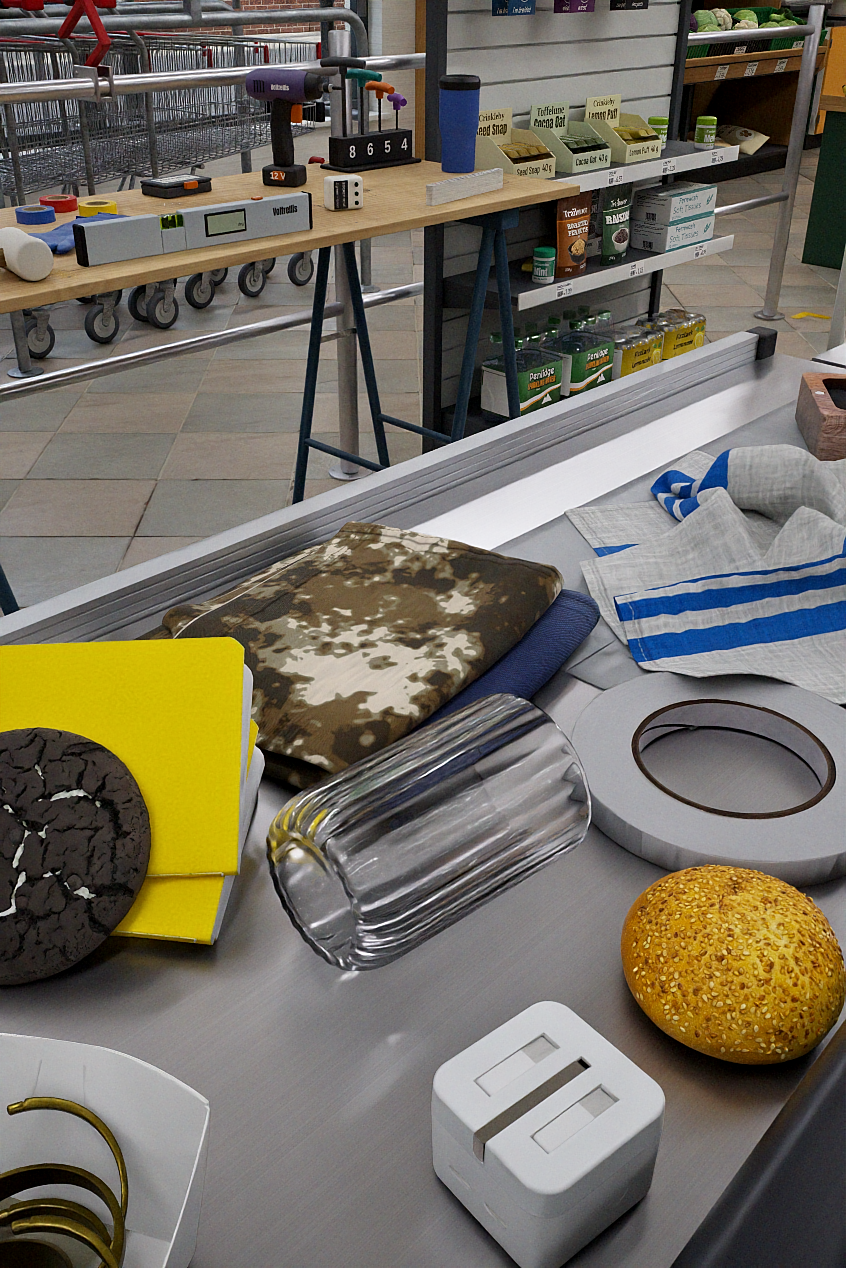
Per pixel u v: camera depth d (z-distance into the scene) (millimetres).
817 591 591
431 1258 317
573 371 3021
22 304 1550
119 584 601
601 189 3220
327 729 488
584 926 424
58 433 3243
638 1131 307
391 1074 368
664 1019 371
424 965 407
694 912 380
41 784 412
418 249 5235
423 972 404
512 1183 298
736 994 360
